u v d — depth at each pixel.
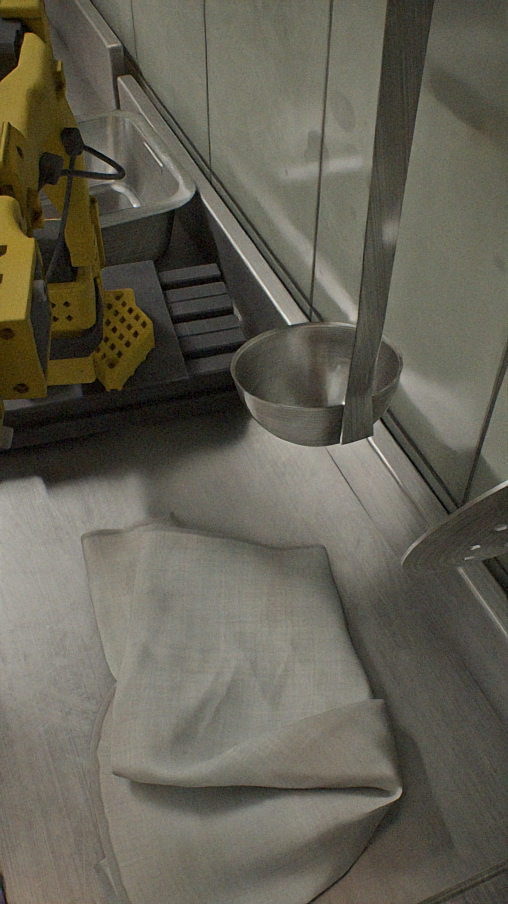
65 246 0.468
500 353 0.415
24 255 0.250
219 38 0.634
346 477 0.578
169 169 0.717
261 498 0.571
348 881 0.416
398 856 0.423
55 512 0.563
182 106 0.764
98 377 0.573
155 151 0.736
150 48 0.802
